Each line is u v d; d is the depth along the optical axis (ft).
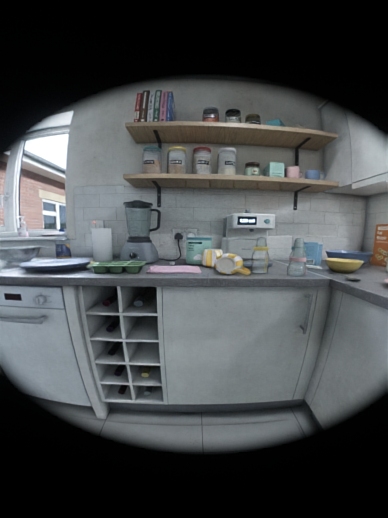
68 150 3.739
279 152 3.896
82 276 2.284
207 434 2.606
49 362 2.559
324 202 4.099
